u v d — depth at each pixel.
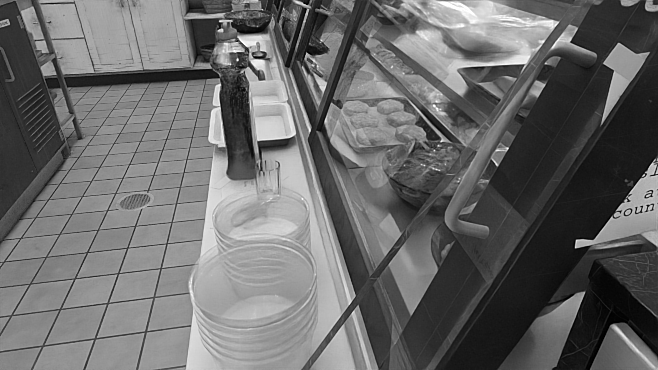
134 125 2.904
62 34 3.364
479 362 0.349
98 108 3.191
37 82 2.185
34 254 1.758
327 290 0.555
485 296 0.316
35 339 1.391
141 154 2.527
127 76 3.665
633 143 0.262
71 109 2.623
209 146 2.606
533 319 0.332
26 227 1.919
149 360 1.317
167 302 1.521
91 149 2.594
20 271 1.671
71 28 3.354
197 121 2.948
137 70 3.616
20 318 1.467
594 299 0.307
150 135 2.759
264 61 1.460
